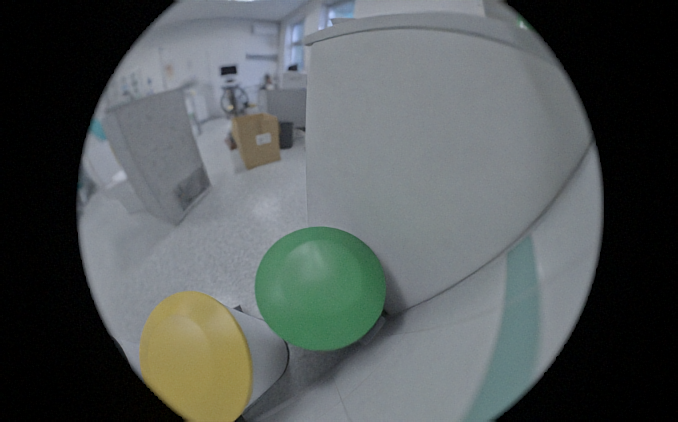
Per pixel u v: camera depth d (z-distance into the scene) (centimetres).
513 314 7.0
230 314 21.4
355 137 31.3
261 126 117.5
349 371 27.1
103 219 48.5
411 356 16.4
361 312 24.9
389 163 27.8
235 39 234.7
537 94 6.0
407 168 25.3
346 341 21.4
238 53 272.0
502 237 15.7
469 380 5.4
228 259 67.8
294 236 36.7
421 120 19.6
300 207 104.2
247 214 93.0
